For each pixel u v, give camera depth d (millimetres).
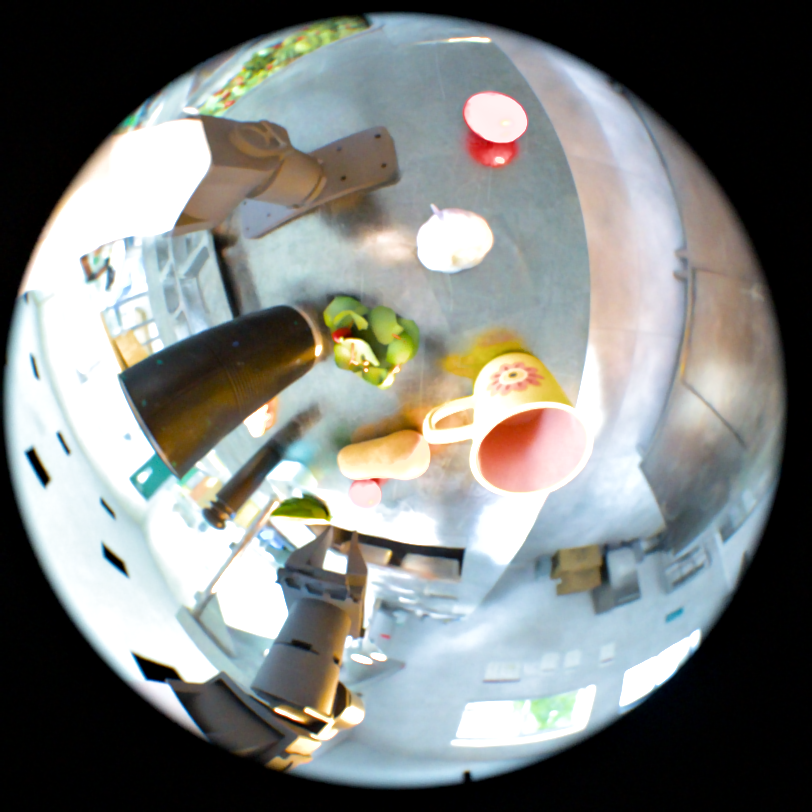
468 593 646
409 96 68
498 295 169
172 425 95
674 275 375
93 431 1978
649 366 694
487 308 178
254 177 70
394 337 207
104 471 2153
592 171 340
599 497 1233
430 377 231
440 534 398
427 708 650
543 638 1086
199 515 3286
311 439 347
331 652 86
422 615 1248
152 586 1184
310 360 243
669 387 664
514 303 168
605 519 1332
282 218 166
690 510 292
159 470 4136
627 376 786
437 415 181
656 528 1169
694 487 310
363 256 183
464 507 329
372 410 277
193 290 254
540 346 179
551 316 161
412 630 1642
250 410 174
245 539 440
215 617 225
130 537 1777
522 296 162
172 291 268
